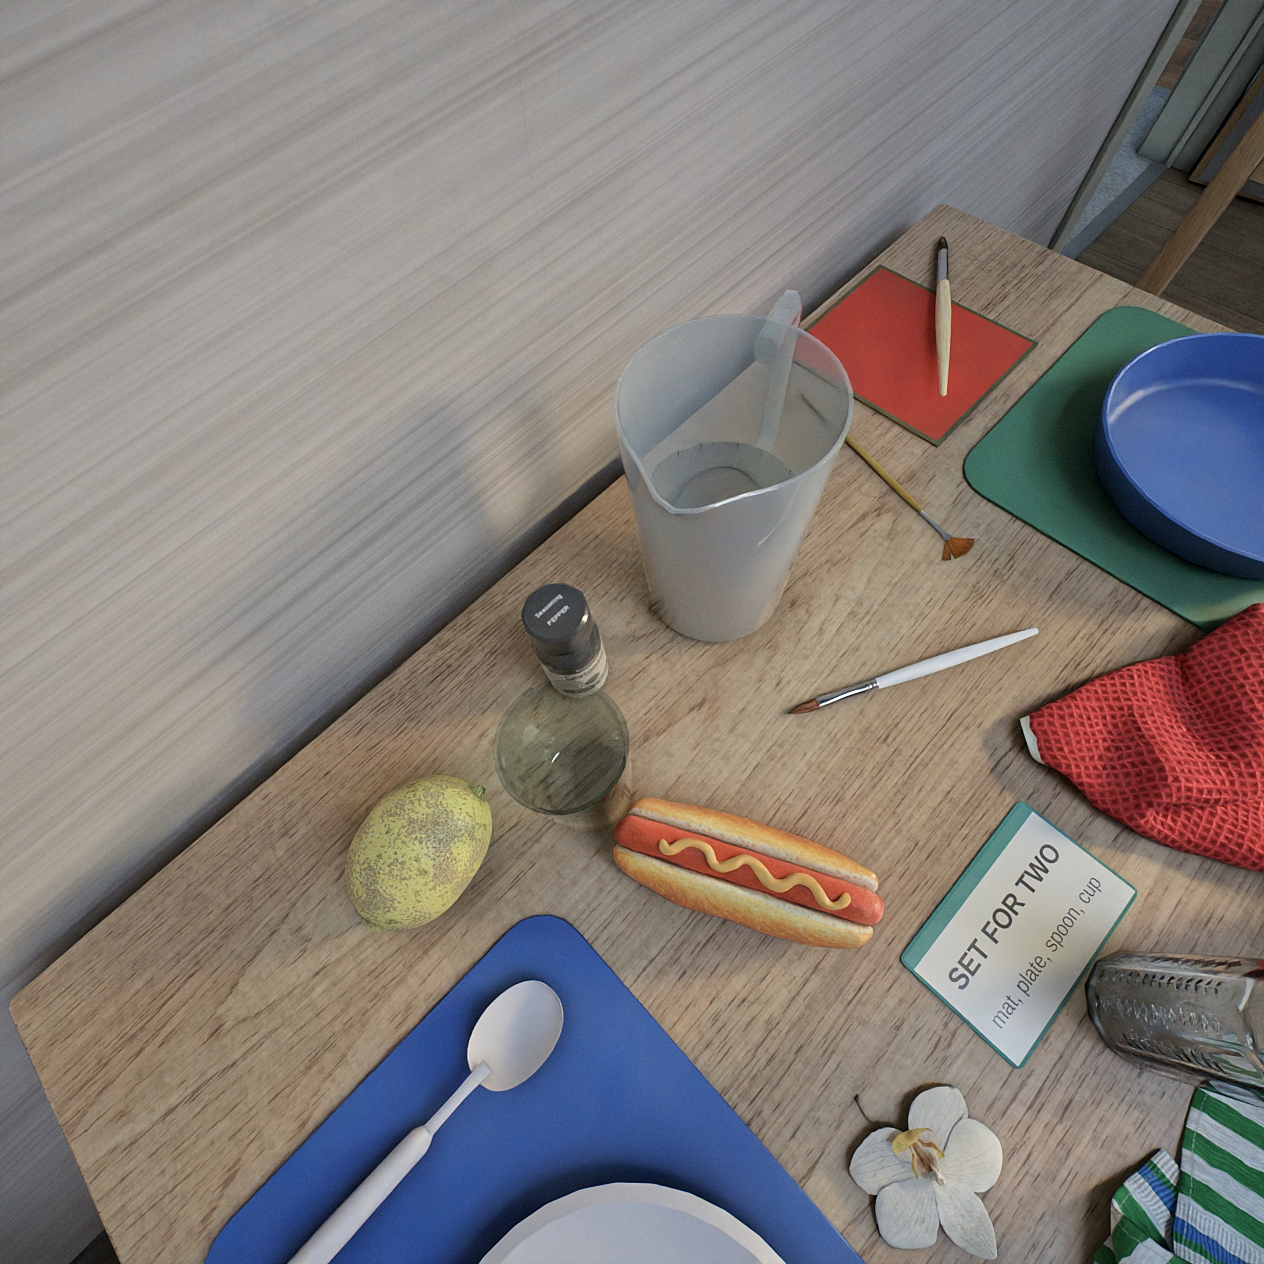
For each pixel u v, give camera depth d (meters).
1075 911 0.374
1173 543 0.447
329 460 0.353
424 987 0.387
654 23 0.327
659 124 0.369
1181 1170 0.321
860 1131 0.341
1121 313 0.562
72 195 0.214
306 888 0.417
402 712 0.463
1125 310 0.563
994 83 0.626
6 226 0.208
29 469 0.255
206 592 0.350
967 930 0.375
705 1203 0.318
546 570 0.503
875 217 0.625
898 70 0.501
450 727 0.455
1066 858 0.386
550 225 0.359
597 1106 0.352
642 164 0.379
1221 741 0.388
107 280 0.235
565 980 0.379
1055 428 0.516
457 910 0.403
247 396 0.298
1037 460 0.505
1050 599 0.458
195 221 0.243
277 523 0.354
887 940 0.377
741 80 0.392
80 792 0.374
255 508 0.338
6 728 0.317
